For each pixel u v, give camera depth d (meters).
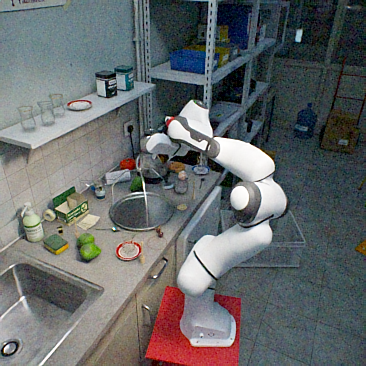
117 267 1.354
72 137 1.654
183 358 1.228
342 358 1.995
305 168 4.010
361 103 4.493
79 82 1.621
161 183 1.887
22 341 1.252
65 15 1.446
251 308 2.285
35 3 1.295
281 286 2.455
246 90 2.768
